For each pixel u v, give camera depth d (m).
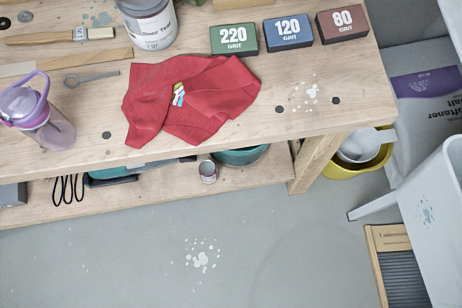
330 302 1.553
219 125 0.821
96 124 0.826
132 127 0.819
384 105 0.837
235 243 1.625
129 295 1.566
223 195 1.691
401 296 1.544
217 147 0.832
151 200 1.437
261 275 1.585
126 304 1.555
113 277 1.588
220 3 0.892
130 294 1.567
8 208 1.432
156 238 1.634
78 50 0.884
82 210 1.427
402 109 1.576
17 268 1.604
